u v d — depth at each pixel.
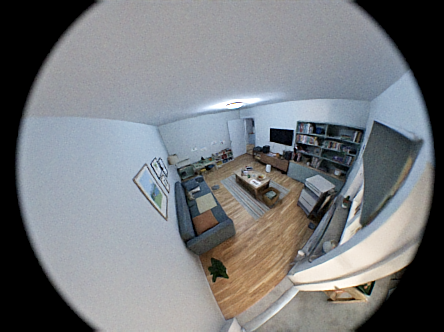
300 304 0.595
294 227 1.679
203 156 4.602
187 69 0.378
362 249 0.215
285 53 0.298
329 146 1.791
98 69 0.132
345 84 0.519
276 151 3.665
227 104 1.949
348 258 0.281
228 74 0.530
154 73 0.320
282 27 0.152
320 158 2.170
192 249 1.289
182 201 1.919
